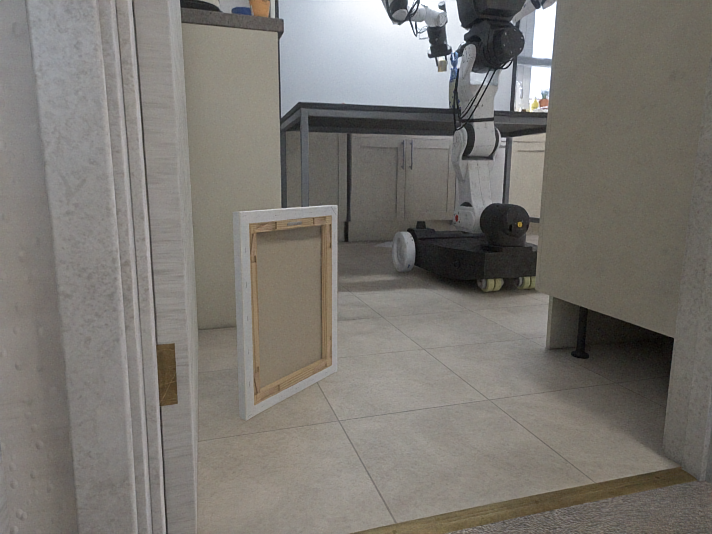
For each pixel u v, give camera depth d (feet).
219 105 4.765
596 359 4.342
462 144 7.337
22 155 1.430
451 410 3.366
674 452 2.802
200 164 4.801
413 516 2.324
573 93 4.136
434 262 7.382
